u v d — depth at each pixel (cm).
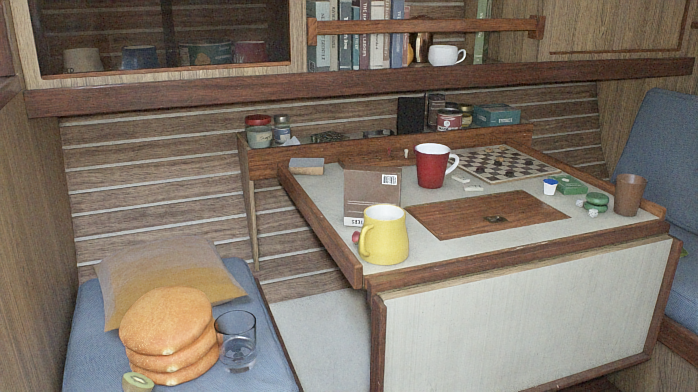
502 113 178.8
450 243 109.9
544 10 149.0
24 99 108.7
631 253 114.3
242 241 162.3
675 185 169.2
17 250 91.0
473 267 102.3
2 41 98.9
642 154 181.7
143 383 97.9
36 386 90.3
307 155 153.6
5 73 101.0
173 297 104.5
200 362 103.8
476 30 143.7
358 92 134.6
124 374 98.1
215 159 161.8
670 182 171.0
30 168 107.6
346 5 134.2
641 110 184.7
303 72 128.8
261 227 165.0
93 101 113.7
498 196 133.7
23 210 98.3
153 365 98.0
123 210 153.0
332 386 156.1
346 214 116.0
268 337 117.2
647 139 180.8
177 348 97.5
